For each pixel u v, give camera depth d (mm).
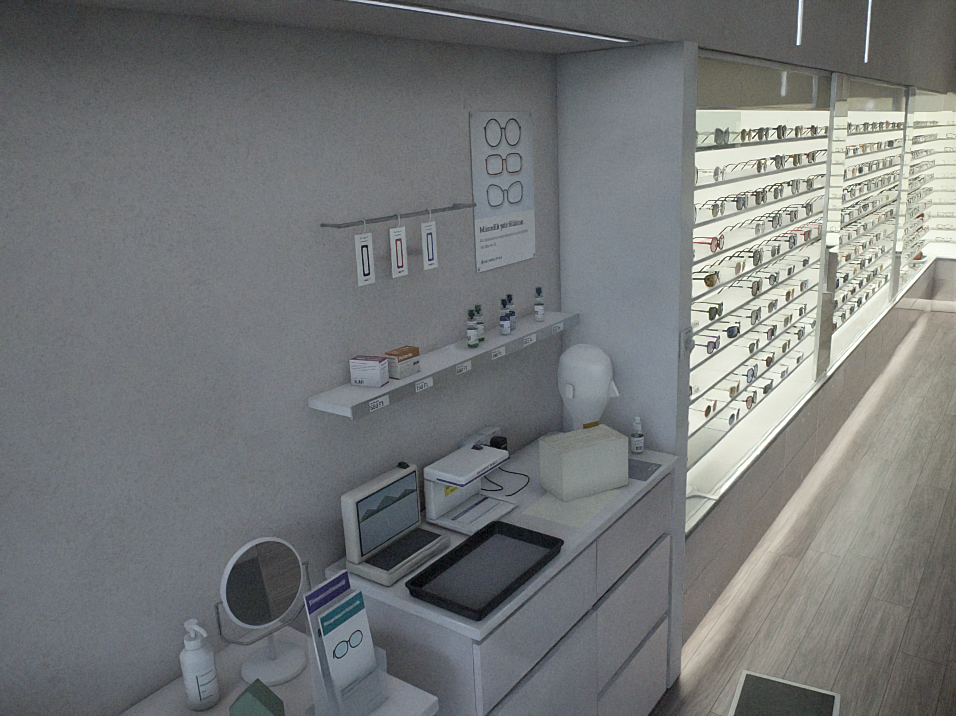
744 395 3447
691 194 2269
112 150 1279
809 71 3291
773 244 3655
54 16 1179
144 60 1304
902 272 6775
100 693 1378
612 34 1908
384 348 1875
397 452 1961
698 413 2916
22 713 1267
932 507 3790
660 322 2342
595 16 1762
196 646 1388
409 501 1839
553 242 2449
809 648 2814
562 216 2450
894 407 5137
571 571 1853
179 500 1464
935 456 4361
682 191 2212
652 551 2269
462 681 1614
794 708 2222
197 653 1389
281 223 1580
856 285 5047
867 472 4206
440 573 1726
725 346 2913
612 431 2129
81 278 1264
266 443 1617
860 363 4832
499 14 1518
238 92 1461
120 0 1189
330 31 1622
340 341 1754
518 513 1995
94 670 1363
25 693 1268
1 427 1191
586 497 2065
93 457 1317
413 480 1842
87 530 1323
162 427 1417
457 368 1893
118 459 1354
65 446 1276
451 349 2030
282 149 1560
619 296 2401
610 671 2120
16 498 1221
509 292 2282
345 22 1526
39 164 1189
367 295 1806
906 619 2948
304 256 1640
